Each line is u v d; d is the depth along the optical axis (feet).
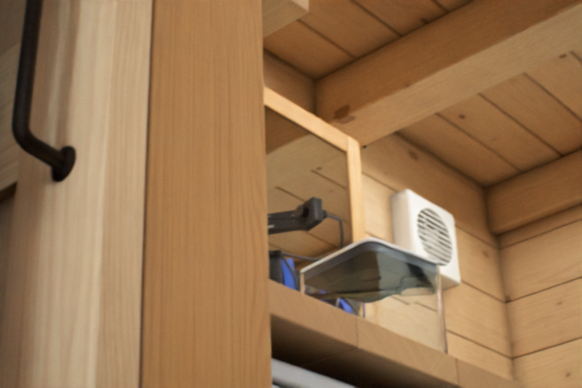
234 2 3.086
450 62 7.694
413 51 7.984
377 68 8.181
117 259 2.308
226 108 2.879
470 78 7.839
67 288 2.317
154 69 2.708
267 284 2.749
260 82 3.043
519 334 9.584
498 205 10.083
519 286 9.767
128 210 2.387
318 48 8.244
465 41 7.665
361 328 3.229
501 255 10.024
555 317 9.392
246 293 2.674
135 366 2.238
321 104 8.465
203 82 2.843
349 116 8.247
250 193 2.829
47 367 2.267
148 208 2.514
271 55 8.296
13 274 2.488
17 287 2.457
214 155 2.770
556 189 9.699
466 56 7.614
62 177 2.474
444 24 7.864
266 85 8.101
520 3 7.435
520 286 9.760
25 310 2.401
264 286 2.737
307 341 3.123
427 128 9.300
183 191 2.629
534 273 9.706
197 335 2.488
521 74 8.614
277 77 8.252
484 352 9.199
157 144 2.617
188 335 2.465
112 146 2.420
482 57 7.612
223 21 3.011
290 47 8.222
